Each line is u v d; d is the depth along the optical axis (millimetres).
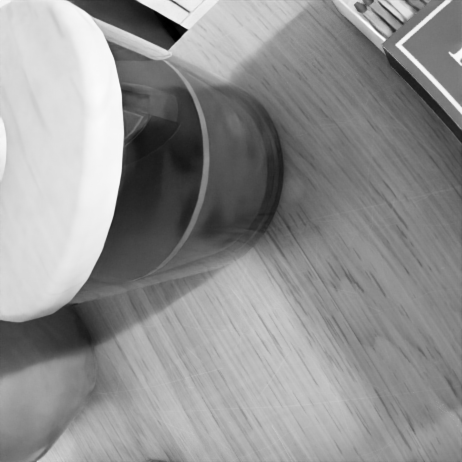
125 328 195
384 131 133
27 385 149
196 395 178
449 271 125
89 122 68
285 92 148
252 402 164
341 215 142
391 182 133
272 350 158
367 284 139
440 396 128
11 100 79
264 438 163
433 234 127
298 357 153
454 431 126
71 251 73
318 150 144
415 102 127
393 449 137
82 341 196
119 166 74
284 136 150
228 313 166
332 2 137
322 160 144
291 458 157
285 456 158
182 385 181
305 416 153
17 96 78
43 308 80
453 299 125
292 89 147
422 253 129
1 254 84
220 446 174
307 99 145
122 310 195
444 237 126
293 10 144
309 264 149
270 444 161
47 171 74
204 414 176
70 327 192
